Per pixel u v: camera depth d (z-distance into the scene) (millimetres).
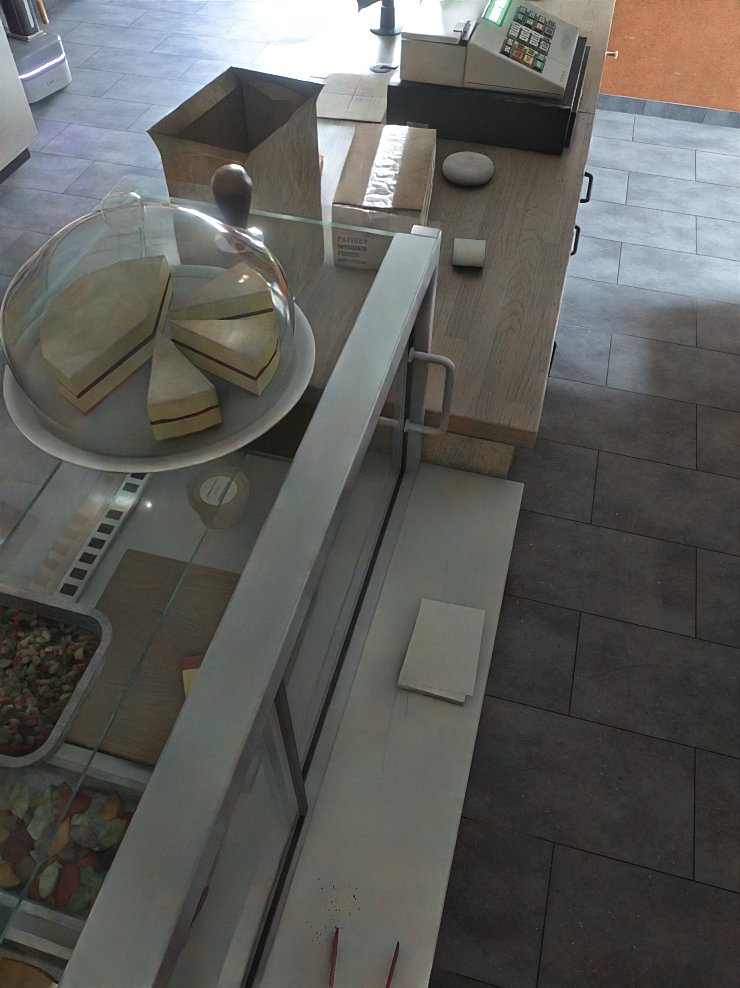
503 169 1633
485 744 1772
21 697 725
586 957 1501
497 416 1162
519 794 1701
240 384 694
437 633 1047
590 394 2517
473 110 1646
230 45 4292
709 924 1539
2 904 855
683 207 3255
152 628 1105
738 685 1870
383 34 2083
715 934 1527
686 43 3514
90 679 726
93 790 971
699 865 1610
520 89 1615
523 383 1209
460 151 1680
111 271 736
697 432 2413
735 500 2240
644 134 3670
